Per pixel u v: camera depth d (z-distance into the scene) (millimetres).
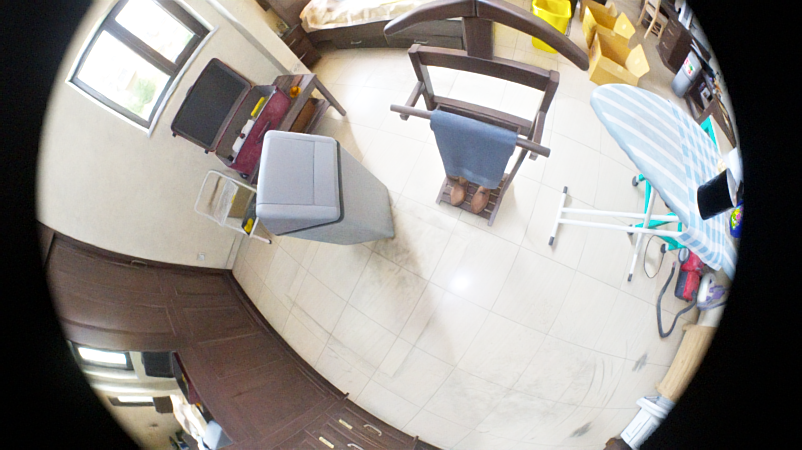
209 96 1107
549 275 914
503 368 837
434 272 1156
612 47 815
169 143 973
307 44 1988
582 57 216
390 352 1089
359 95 1773
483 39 322
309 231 851
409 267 1214
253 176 1217
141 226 871
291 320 1382
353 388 1072
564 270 885
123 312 412
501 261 1041
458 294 1072
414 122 1486
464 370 912
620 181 839
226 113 1270
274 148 684
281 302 1458
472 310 1018
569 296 827
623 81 779
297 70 1569
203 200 1374
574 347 705
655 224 484
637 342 464
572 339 731
